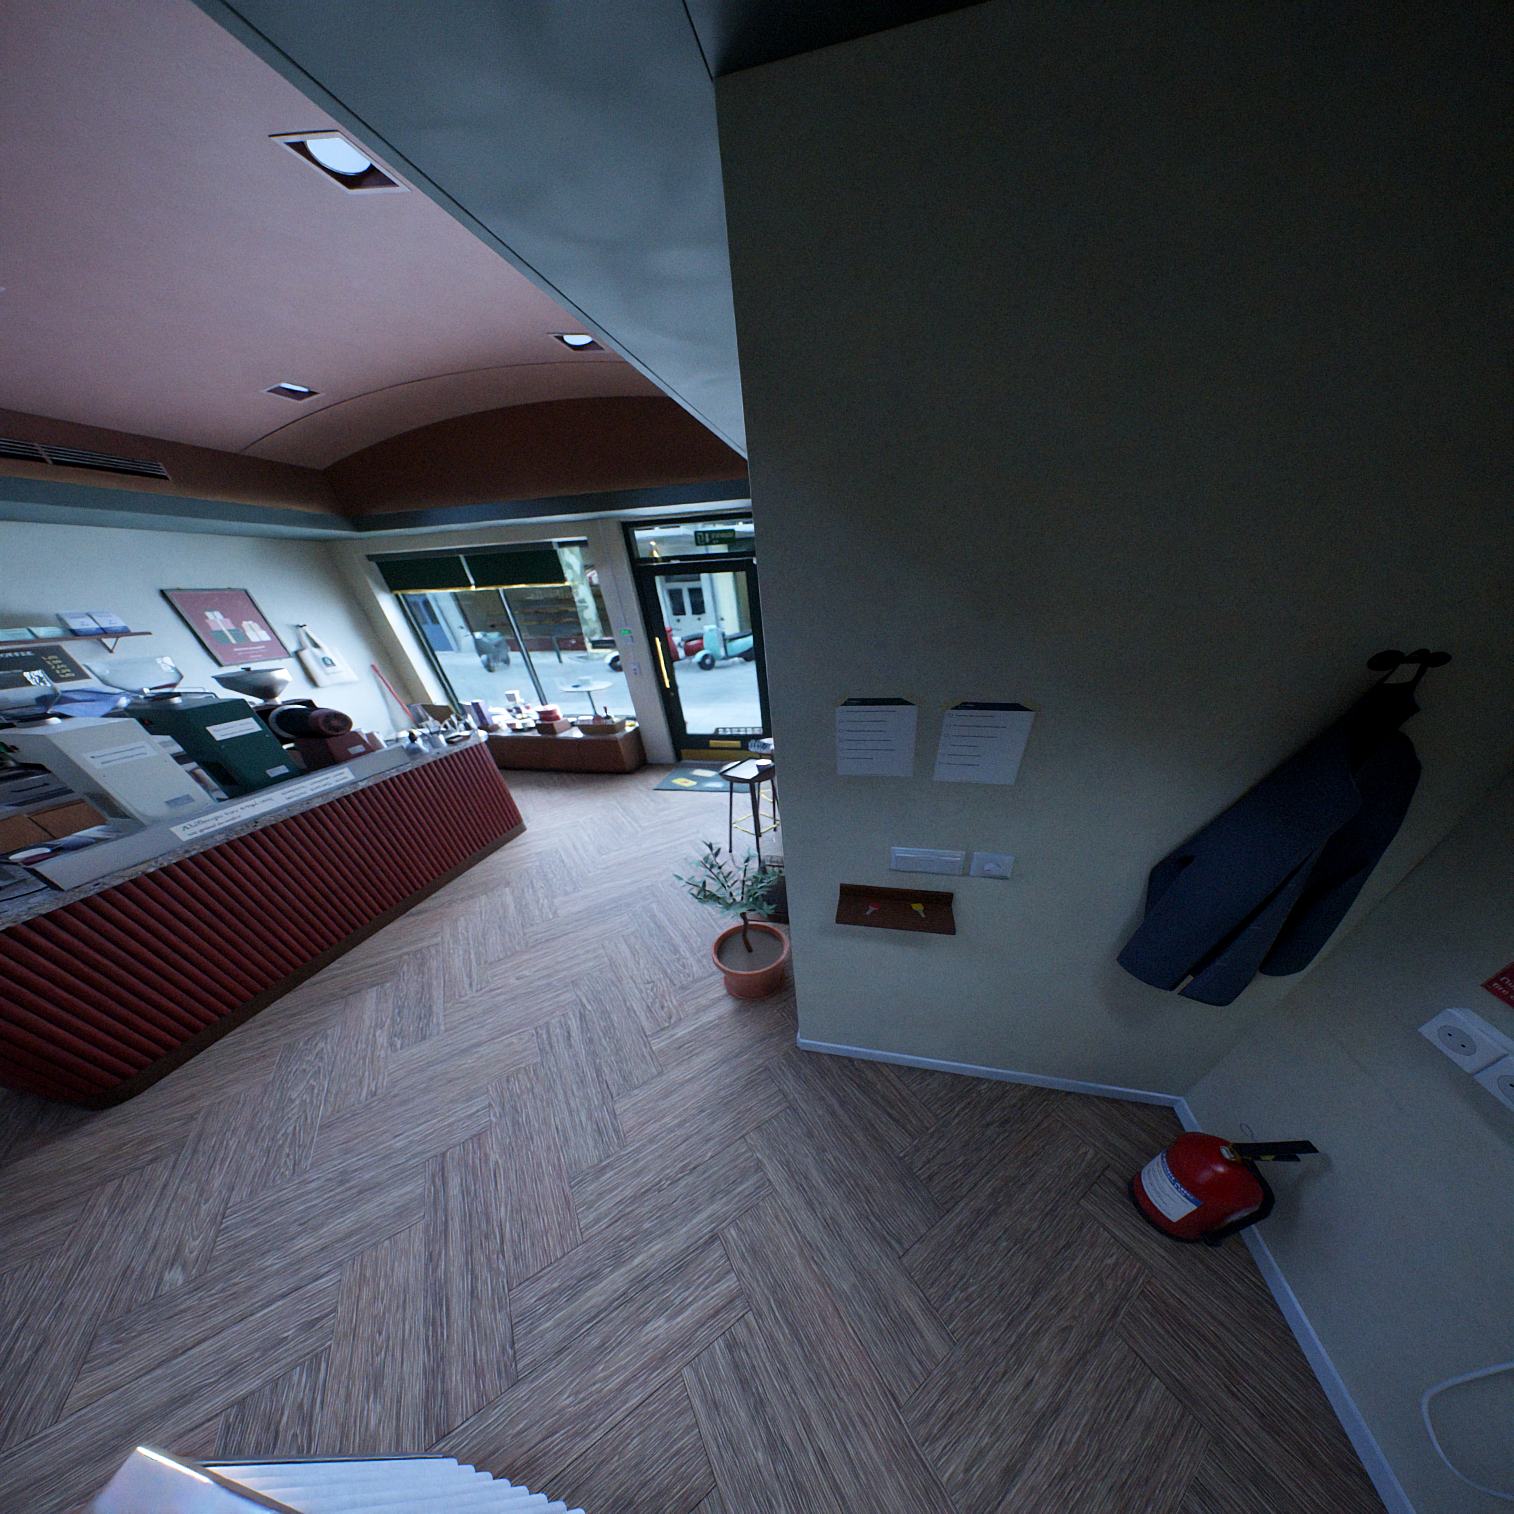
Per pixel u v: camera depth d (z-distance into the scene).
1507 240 0.454
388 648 4.311
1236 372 0.537
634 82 0.485
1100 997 1.212
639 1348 1.022
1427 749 0.728
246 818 1.832
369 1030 1.817
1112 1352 0.988
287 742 2.241
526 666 4.344
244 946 1.857
